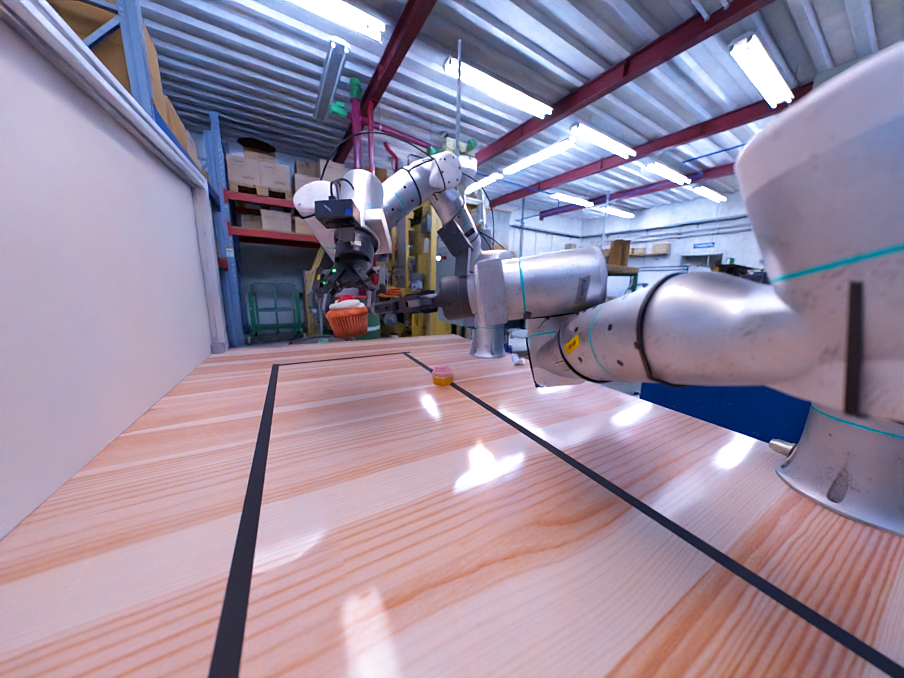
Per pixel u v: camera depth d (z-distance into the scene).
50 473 0.377
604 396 0.776
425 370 0.961
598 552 0.318
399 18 2.781
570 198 7.278
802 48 2.988
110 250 0.536
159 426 0.556
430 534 0.334
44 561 0.290
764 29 2.763
